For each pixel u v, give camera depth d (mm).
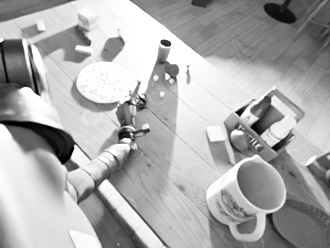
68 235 169
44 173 173
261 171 680
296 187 882
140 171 790
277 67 2580
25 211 119
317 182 914
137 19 1283
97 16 1130
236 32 2816
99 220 952
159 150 851
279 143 900
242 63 2492
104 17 1233
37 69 216
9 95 184
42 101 210
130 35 1193
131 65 1073
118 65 1055
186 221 730
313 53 2910
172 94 1024
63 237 154
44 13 1153
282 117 839
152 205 735
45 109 206
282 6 3243
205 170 843
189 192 784
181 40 2506
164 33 1262
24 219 112
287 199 845
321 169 906
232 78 2322
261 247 731
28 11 2264
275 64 2604
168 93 1022
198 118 976
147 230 1378
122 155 690
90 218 949
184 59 1175
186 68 1140
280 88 2383
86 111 882
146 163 811
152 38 1217
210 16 2903
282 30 3078
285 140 872
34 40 1036
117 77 1000
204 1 2913
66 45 1058
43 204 154
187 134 917
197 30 2673
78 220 243
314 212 811
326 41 2876
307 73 2635
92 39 1117
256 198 732
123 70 1033
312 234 785
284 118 792
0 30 1028
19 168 149
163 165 820
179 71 1054
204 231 724
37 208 138
